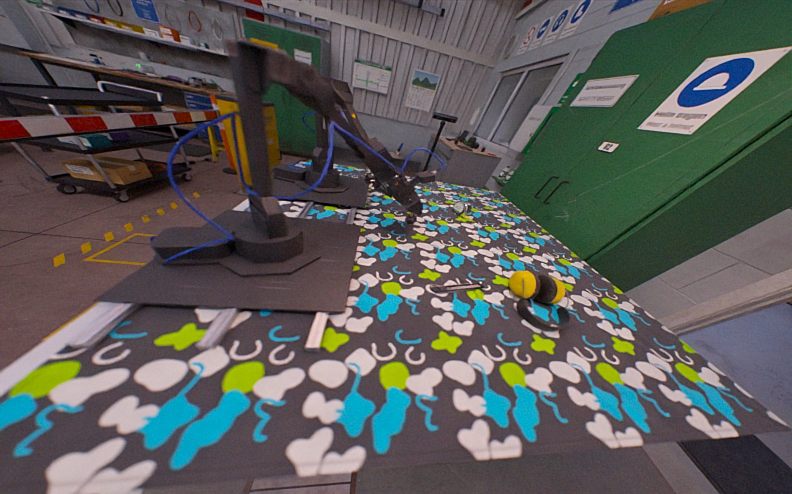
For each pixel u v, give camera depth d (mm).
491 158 2622
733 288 853
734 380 1452
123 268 1260
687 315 944
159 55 3066
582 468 893
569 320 506
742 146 618
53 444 233
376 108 3709
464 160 2626
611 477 887
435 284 561
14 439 231
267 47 252
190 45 2834
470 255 730
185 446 250
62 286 1104
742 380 1465
